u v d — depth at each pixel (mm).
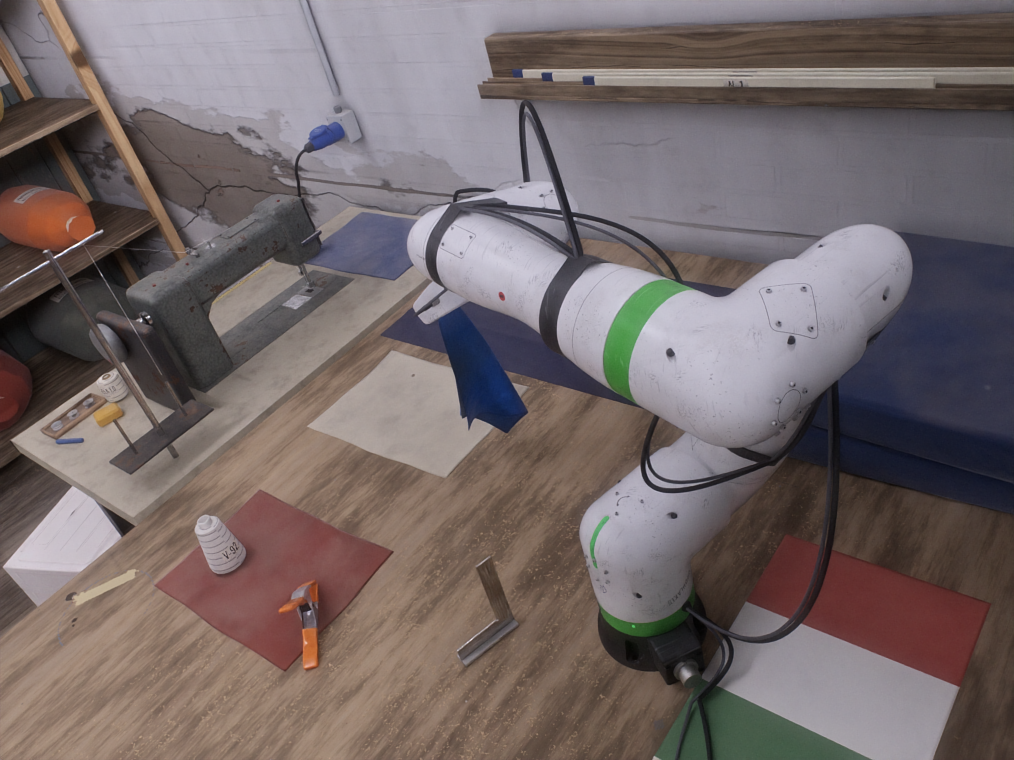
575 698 1158
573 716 1137
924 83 1401
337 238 2557
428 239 1018
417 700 1215
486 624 1292
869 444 1291
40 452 1999
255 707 1274
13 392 3352
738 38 1602
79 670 1419
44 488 3279
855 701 1061
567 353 861
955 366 1260
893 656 1095
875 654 1103
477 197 1064
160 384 1928
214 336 2039
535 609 1292
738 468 1075
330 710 1237
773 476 1388
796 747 1034
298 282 2384
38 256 3542
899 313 1388
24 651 1486
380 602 1378
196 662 1371
